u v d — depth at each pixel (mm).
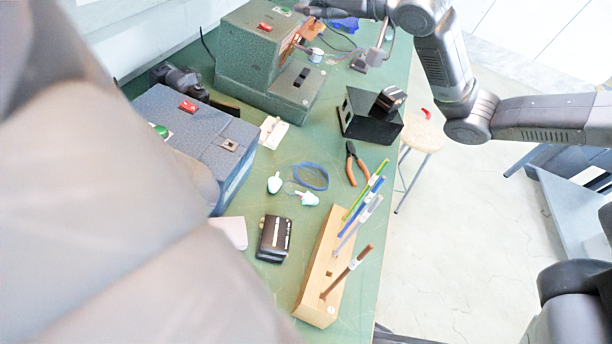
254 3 818
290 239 614
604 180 2405
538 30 3769
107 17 630
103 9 613
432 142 1557
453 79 543
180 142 526
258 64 761
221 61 789
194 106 585
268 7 825
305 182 709
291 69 904
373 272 616
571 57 3847
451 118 645
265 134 771
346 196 731
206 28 1026
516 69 4107
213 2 926
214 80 836
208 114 590
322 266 526
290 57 910
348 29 1423
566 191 2290
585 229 2041
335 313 479
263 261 568
